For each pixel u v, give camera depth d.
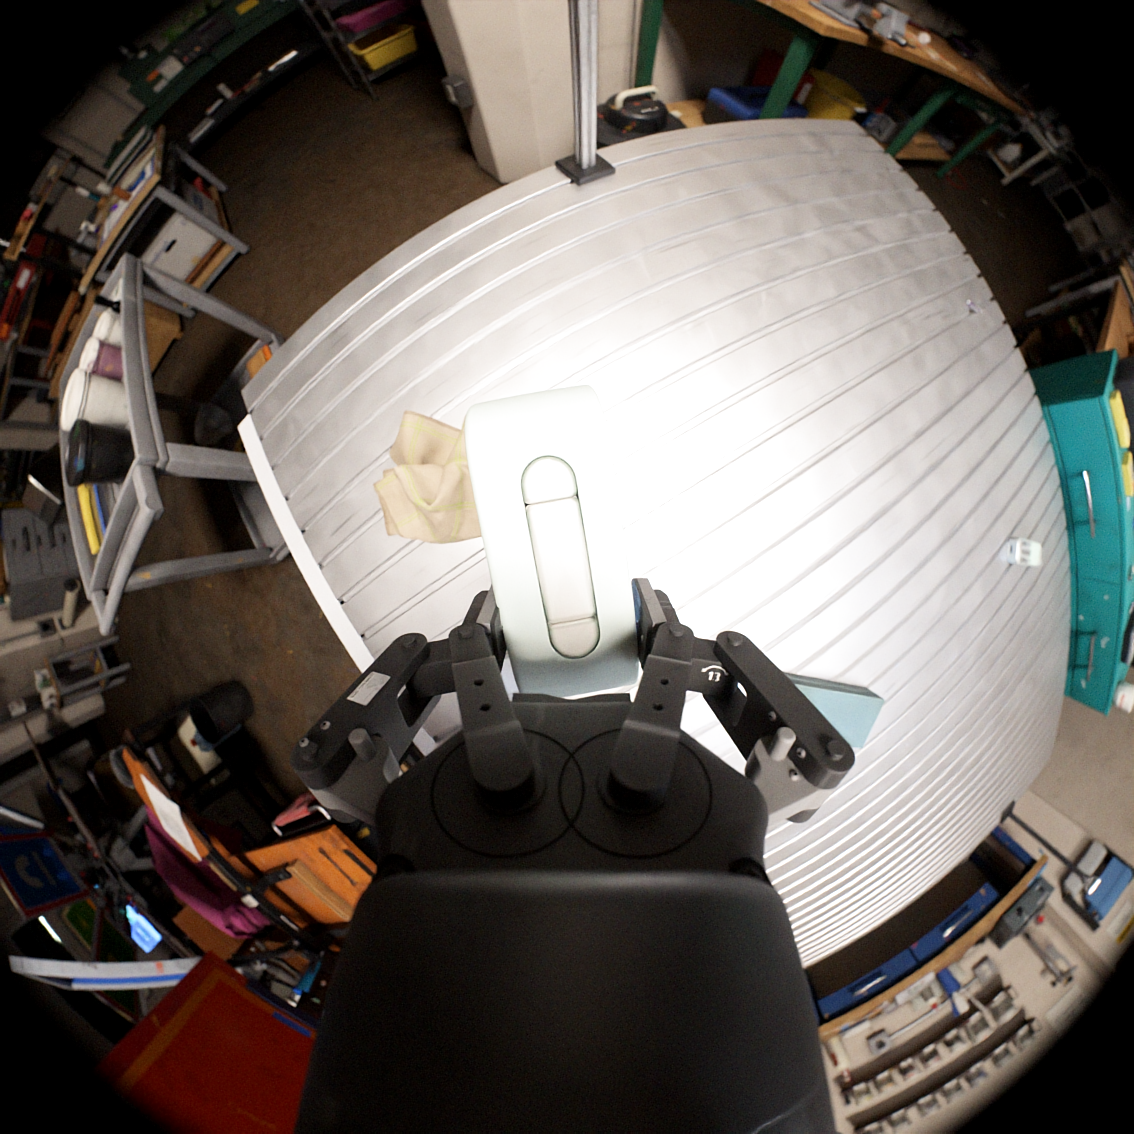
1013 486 0.308
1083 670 0.309
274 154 0.872
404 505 0.376
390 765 0.079
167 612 1.324
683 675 0.086
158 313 0.876
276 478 0.387
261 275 1.030
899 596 0.357
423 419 0.339
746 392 0.350
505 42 0.291
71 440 0.235
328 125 0.841
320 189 0.943
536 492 0.120
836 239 0.286
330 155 0.896
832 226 0.286
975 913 0.428
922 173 0.627
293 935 0.635
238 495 0.998
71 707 1.220
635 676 0.141
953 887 0.769
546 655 0.134
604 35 0.330
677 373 0.351
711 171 0.286
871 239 0.276
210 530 1.224
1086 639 0.299
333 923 0.751
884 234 0.269
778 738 0.071
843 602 0.365
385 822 0.057
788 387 0.334
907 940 0.732
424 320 0.348
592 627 0.132
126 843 0.968
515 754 0.064
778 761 0.072
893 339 0.305
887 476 0.337
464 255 0.332
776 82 0.276
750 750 0.088
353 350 0.357
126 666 1.400
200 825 0.758
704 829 0.054
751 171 0.278
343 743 0.072
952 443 0.317
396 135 0.877
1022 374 0.273
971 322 0.272
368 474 0.380
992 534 0.327
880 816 0.409
